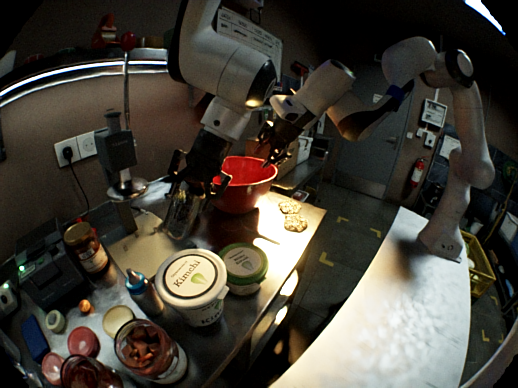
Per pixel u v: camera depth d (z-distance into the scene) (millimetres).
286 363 861
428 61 286
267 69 224
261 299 386
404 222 663
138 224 551
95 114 459
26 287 178
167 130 756
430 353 221
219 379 632
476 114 280
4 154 194
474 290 765
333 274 1478
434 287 374
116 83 476
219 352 275
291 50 1362
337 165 2956
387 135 2312
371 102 2238
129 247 458
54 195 406
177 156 363
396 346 260
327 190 2896
